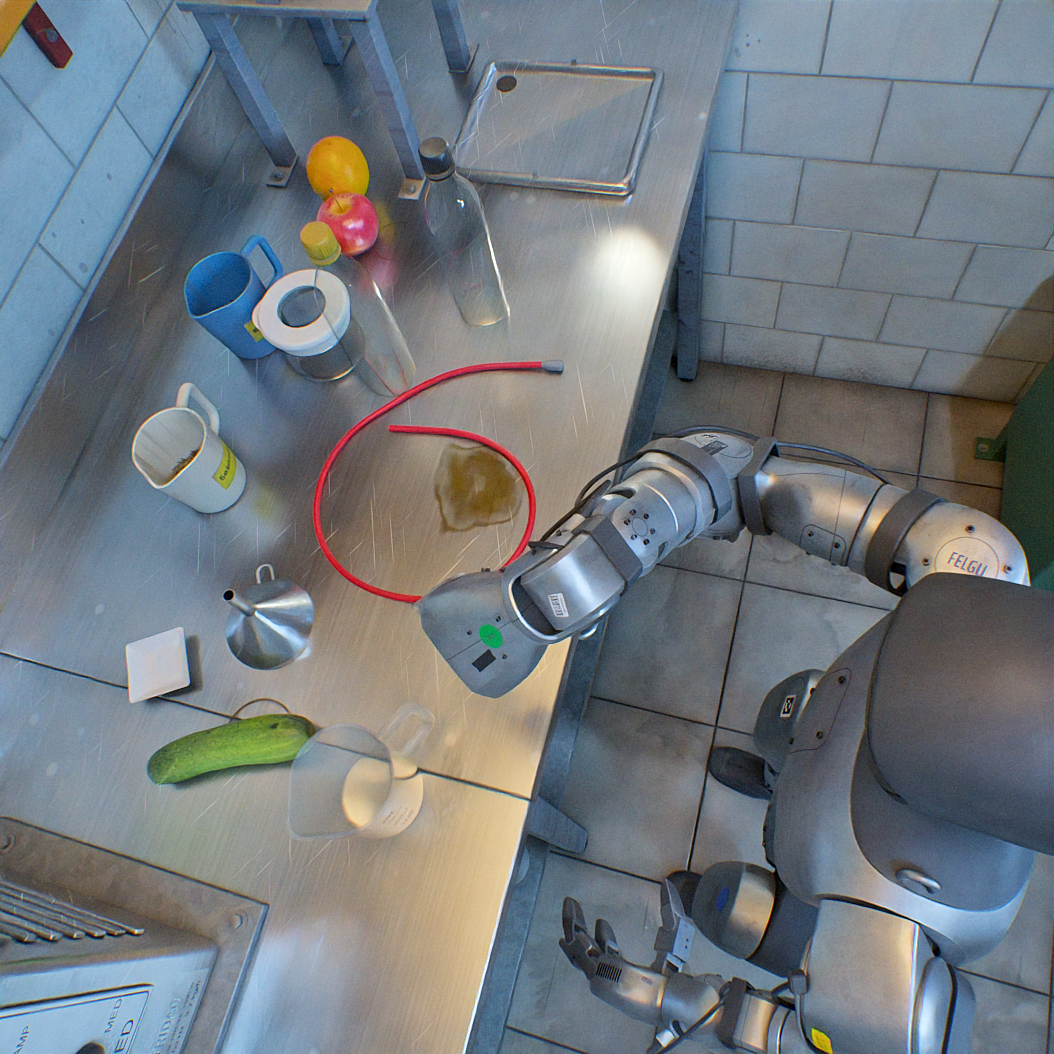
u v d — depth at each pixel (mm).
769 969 885
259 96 1047
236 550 937
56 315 966
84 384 1006
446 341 997
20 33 858
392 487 936
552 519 891
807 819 551
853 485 605
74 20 915
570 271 1007
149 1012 678
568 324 979
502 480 916
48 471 979
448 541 901
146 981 666
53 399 966
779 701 1015
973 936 489
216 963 767
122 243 1020
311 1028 746
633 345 955
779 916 863
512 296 1006
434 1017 734
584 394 941
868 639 589
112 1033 628
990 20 1093
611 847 1591
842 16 1140
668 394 1929
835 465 1803
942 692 359
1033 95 1169
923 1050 467
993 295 1525
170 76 1062
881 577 589
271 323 935
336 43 1185
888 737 371
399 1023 736
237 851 814
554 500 899
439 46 1187
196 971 734
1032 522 1414
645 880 1561
